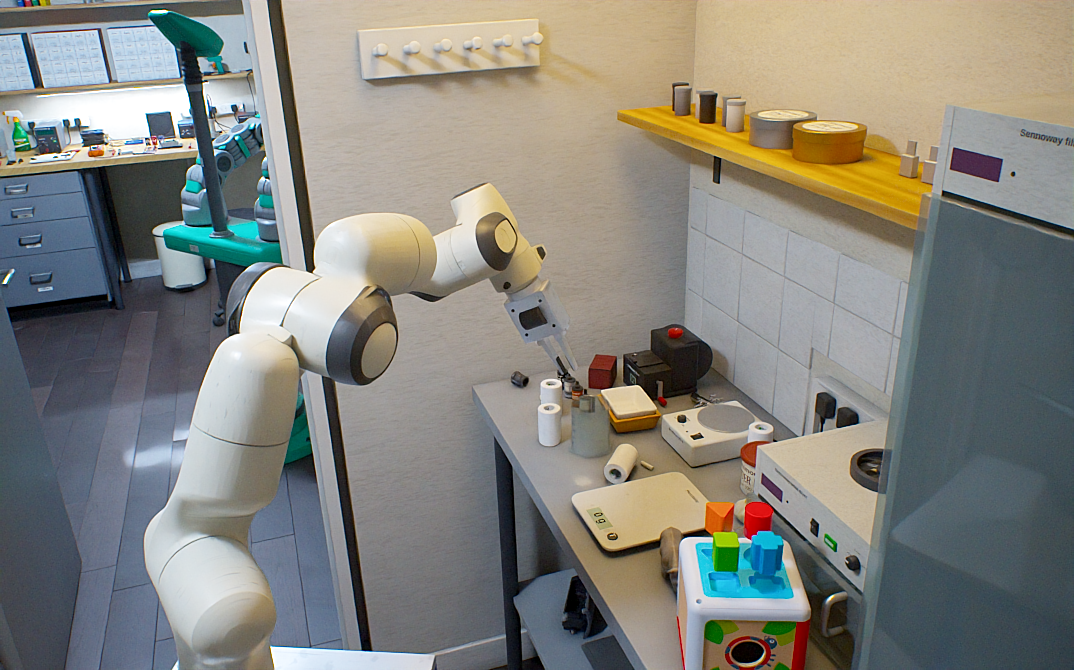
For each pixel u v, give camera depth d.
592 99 1.840
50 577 2.416
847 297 1.501
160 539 1.017
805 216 1.588
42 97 4.945
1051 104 0.740
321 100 1.672
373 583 2.127
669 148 1.938
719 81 1.796
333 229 1.049
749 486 1.528
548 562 2.273
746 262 1.797
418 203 1.807
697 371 1.892
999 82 1.140
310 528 2.952
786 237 1.646
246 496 0.965
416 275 1.127
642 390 1.820
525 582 2.198
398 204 1.795
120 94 5.062
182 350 4.387
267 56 1.614
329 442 1.948
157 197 5.332
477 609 2.258
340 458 2.091
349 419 1.942
